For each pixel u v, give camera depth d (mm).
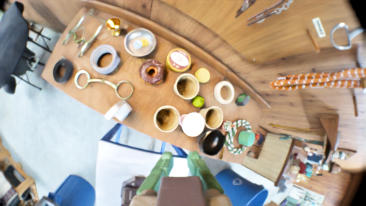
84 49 372
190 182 77
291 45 206
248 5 148
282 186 846
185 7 284
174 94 512
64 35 342
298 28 147
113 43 427
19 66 373
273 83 343
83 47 385
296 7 107
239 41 323
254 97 625
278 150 1120
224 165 1699
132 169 573
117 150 550
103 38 411
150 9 359
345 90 120
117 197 541
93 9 364
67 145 1032
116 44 431
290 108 527
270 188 2409
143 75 432
